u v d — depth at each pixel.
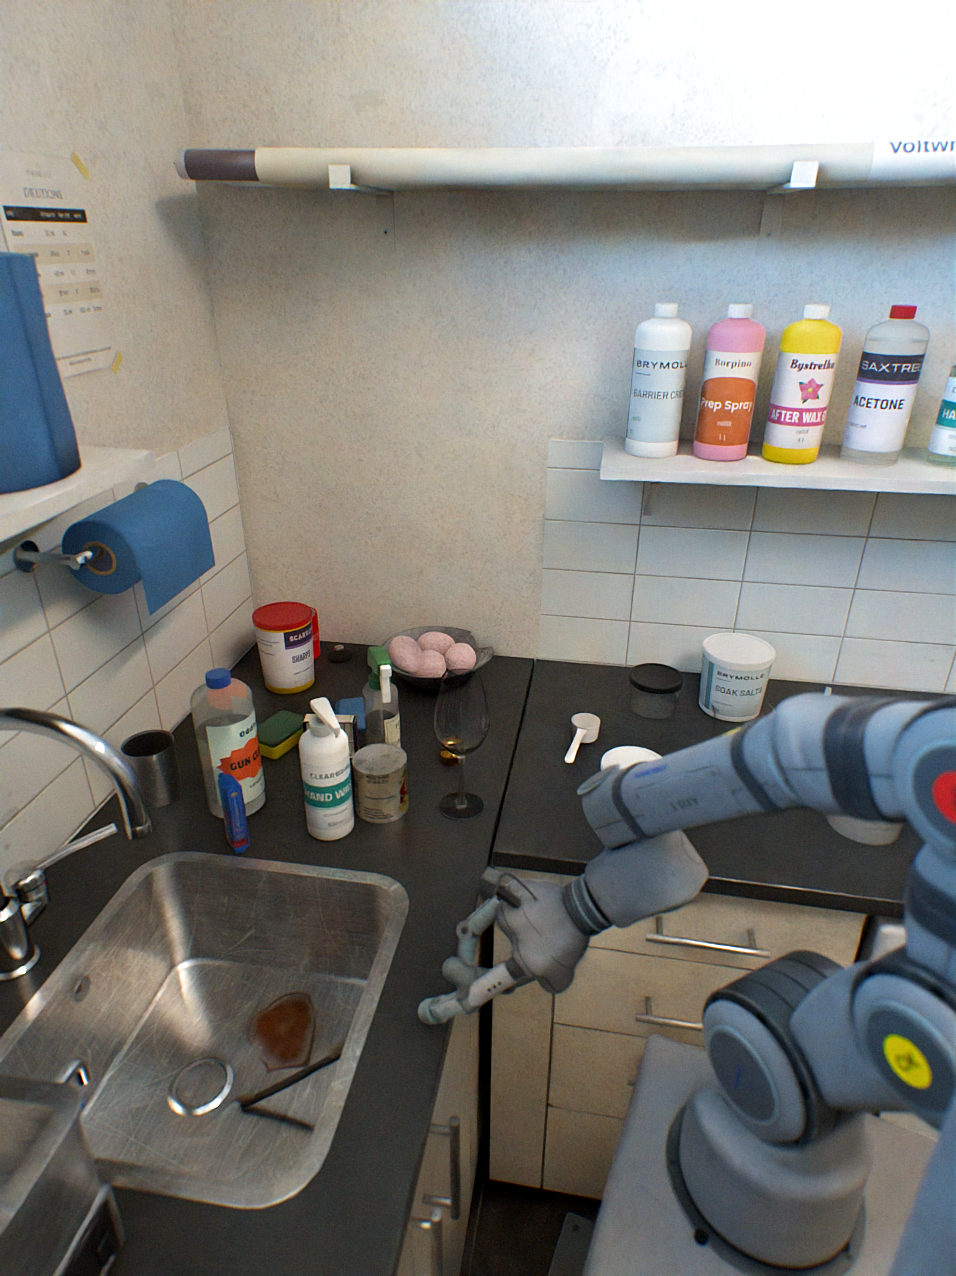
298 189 1.386
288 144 1.359
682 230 1.320
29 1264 0.590
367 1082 0.856
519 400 1.479
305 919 1.154
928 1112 0.514
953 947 0.494
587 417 1.473
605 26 1.223
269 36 1.299
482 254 1.383
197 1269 0.709
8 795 1.064
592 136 1.285
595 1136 1.446
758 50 1.208
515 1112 1.453
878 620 1.545
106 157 1.176
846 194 1.266
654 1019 1.237
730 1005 0.670
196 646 1.512
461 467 1.553
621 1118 1.415
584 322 1.404
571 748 1.344
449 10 1.246
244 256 1.448
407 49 1.275
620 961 1.252
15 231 1.011
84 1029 1.010
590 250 1.354
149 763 1.216
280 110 1.340
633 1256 0.712
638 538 1.549
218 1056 1.078
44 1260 0.607
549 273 1.379
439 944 1.017
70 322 1.117
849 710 0.545
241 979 1.186
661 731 1.453
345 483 1.606
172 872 1.151
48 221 1.065
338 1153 0.792
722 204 1.296
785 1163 0.666
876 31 1.179
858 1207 0.714
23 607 1.060
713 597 1.577
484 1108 1.626
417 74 1.287
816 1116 0.619
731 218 1.303
